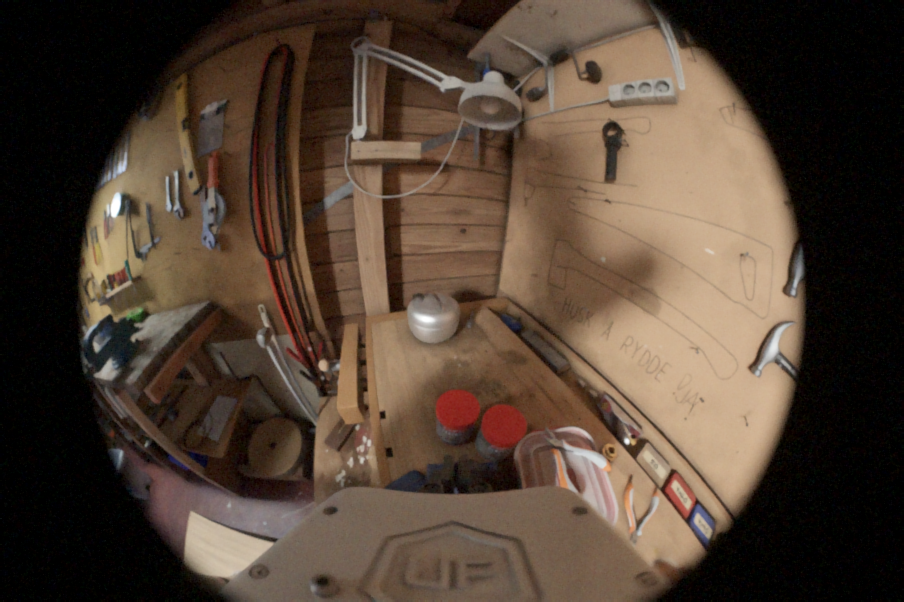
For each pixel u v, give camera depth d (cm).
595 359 50.6
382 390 44.2
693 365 20.6
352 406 39.2
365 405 79.5
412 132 59.1
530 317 76.2
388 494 5.3
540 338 65.9
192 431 31.3
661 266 28.7
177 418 30.5
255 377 69.6
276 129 32.7
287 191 44.8
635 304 37.1
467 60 46.5
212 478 30.7
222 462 42.8
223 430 40.4
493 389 45.5
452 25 30.0
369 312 77.1
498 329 68.6
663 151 19.2
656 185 24.6
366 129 42.8
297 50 20.8
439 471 10.5
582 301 54.7
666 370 27.7
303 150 48.9
